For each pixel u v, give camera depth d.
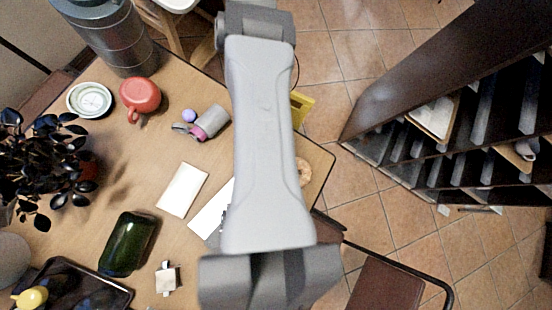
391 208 1.564
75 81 0.518
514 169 0.983
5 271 0.387
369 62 1.735
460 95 1.096
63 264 0.451
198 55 1.025
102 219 0.489
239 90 0.167
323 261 0.133
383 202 1.553
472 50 0.698
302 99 0.847
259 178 0.144
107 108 0.509
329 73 1.605
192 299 0.514
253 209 0.136
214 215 0.545
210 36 1.058
